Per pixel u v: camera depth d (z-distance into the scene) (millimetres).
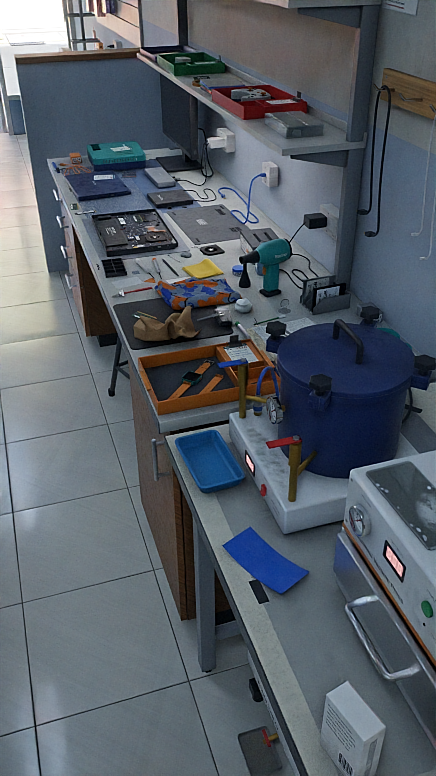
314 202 2180
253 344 1714
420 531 879
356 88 1718
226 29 2656
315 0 1577
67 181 2906
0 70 6433
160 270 2155
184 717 1761
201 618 1729
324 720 875
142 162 3080
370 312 1308
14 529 2321
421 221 1558
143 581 2129
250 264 2204
